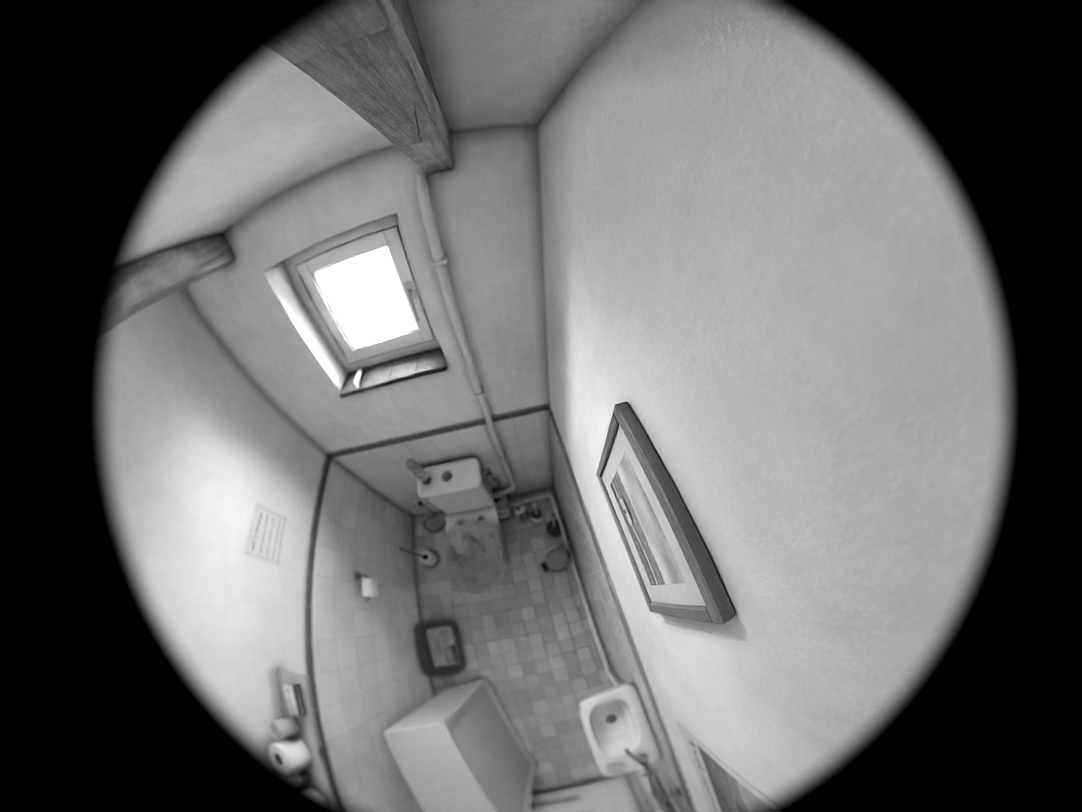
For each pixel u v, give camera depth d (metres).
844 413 0.090
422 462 1.327
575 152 0.305
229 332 0.446
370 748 0.325
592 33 0.106
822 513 0.105
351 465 1.168
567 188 0.385
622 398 0.408
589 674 1.115
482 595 1.491
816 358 0.103
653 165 0.176
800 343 0.112
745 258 0.133
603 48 0.127
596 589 1.031
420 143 0.242
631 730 0.497
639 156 0.187
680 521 0.261
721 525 0.213
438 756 0.386
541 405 1.251
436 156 0.325
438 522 1.850
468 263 0.664
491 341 0.900
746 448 0.174
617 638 0.777
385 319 0.815
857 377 0.079
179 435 0.260
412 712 0.638
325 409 0.857
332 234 0.449
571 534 1.532
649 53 0.093
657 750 0.384
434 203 0.505
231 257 0.308
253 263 0.372
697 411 0.232
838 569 0.085
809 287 0.095
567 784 0.531
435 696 0.870
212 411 0.402
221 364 0.450
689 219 0.168
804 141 0.055
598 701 0.566
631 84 0.136
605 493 0.534
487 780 0.364
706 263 0.170
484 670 1.124
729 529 0.201
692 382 0.231
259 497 0.548
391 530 1.465
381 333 0.849
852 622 0.063
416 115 0.158
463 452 1.360
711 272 0.169
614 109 0.179
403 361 0.919
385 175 0.403
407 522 1.733
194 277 0.204
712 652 0.216
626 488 0.417
